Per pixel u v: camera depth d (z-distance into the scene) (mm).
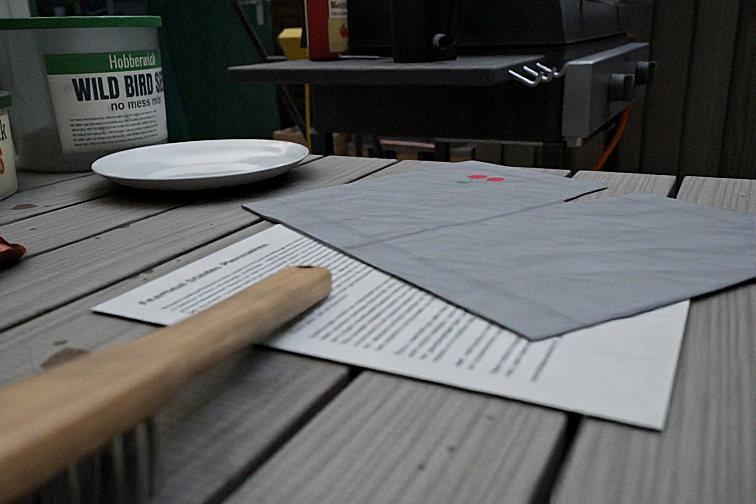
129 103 627
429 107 1042
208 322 221
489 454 200
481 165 585
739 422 212
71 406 152
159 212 483
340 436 211
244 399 234
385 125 1084
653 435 207
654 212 426
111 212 482
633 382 233
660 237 376
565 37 921
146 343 197
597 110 986
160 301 316
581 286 308
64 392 159
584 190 490
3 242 399
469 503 180
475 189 503
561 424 215
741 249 355
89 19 584
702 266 330
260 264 360
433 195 488
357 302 307
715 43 1715
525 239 378
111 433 160
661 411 215
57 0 6045
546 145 984
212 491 189
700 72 1750
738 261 338
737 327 275
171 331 210
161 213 484
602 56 1023
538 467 194
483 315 283
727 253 349
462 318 286
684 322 276
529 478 189
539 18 928
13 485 132
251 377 248
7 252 364
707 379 237
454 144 3983
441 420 218
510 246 368
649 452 199
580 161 1945
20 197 535
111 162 571
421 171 570
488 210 445
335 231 406
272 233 414
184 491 189
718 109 1751
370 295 314
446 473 192
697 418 215
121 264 374
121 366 178
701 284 309
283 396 235
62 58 589
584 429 211
